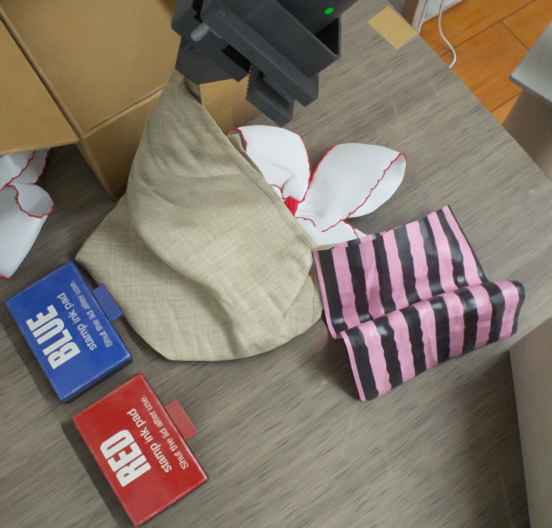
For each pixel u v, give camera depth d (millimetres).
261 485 546
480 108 654
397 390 569
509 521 534
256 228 576
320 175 601
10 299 575
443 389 569
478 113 653
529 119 969
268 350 568
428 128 648
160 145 462
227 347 564
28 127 498
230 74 351
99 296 575
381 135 645
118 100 656
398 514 537
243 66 349
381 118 651
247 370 575
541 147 983
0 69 519
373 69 669
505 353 578
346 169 594
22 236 576
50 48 677
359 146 608
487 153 639
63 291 577
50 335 565
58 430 561
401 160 593
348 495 542
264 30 318
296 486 545
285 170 603
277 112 341
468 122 649
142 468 530
